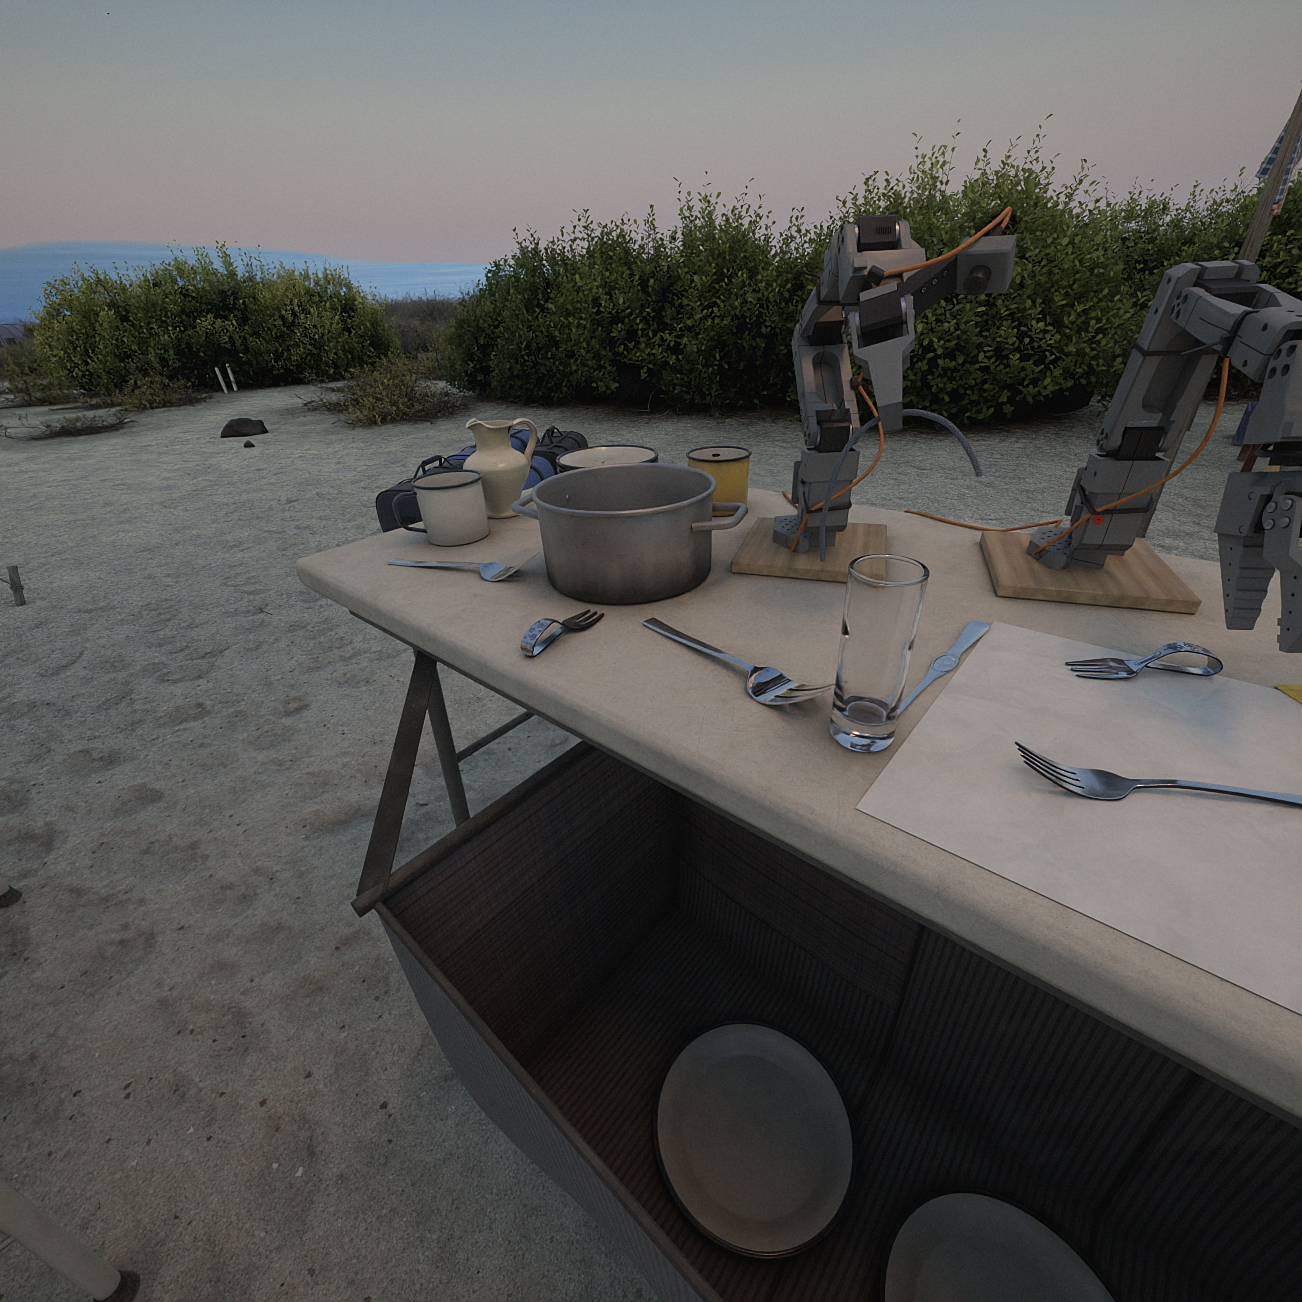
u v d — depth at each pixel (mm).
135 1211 800
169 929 1172
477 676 570
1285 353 345
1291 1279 531
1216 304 408
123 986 1075
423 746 1629
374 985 1054
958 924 319
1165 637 512
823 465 616
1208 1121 534
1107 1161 605
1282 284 4914
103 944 1150
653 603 618
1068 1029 587
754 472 3967
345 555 786
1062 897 301
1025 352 4306
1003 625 542
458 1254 748
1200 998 258
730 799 399
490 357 7194
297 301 10663
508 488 860
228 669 2042
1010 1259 593
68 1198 816
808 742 415
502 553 765
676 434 5205
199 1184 822
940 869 321
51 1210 805
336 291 11272
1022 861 321
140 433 6734
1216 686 447
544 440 3796
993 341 4573
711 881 882
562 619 596
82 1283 685
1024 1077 634
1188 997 260
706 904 908
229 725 1757
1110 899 299
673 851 905
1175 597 543
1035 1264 589
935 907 324
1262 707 424
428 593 667
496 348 6742
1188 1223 577
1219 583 595
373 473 4474
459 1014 478
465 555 765
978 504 3174
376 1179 817
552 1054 778
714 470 815
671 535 588
